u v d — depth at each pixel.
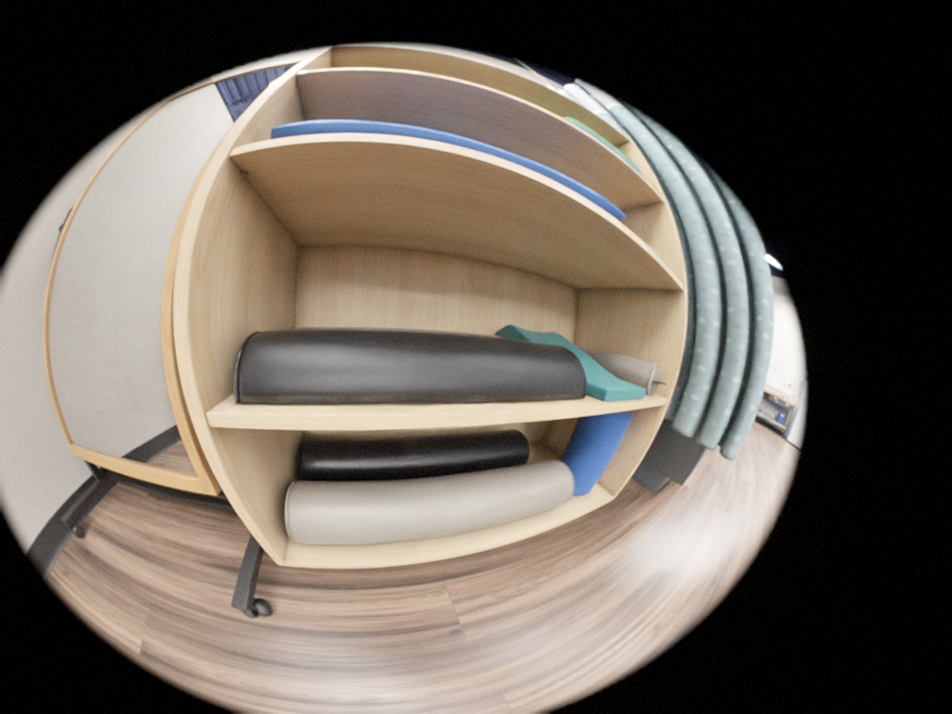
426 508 0.352
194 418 0.179
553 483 0.395
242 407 0.205
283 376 0.210
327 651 0.144
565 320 0.618
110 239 0.118
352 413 0.209
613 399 0.273
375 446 0.537
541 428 0.773
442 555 0.348
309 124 0.081
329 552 0.345
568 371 0.265
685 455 0.354
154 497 0.422
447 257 0.508
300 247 0.451
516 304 0.579
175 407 0.240
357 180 0.182
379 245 0.464
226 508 0.415
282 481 0.403
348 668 0.107
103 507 0.265
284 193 0.194
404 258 0.498
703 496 0.277
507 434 0.605
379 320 0.553
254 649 0.105
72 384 0.180
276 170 0.133
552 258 0.380
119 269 0.154
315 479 0.490
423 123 0.165
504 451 0.561
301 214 0.272
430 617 0.242
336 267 0.486
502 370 0.246
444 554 0.350
